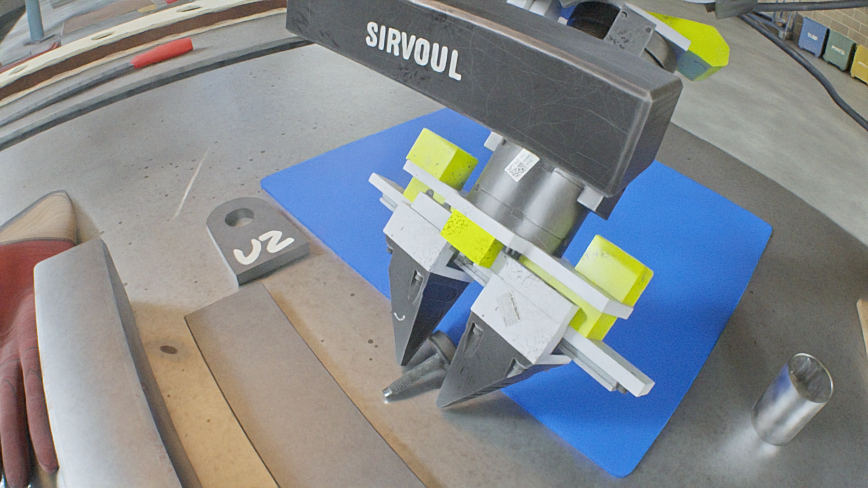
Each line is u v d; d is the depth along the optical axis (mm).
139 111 567
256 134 509
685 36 207
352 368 285
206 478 218
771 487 210
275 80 635
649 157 112
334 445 233
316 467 222
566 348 214
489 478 232
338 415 248
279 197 410
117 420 177
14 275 273
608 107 94
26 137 598
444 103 124
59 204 366
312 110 557
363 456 230
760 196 462
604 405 262
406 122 527
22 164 466
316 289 334
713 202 437
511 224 222
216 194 419
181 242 365
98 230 372
